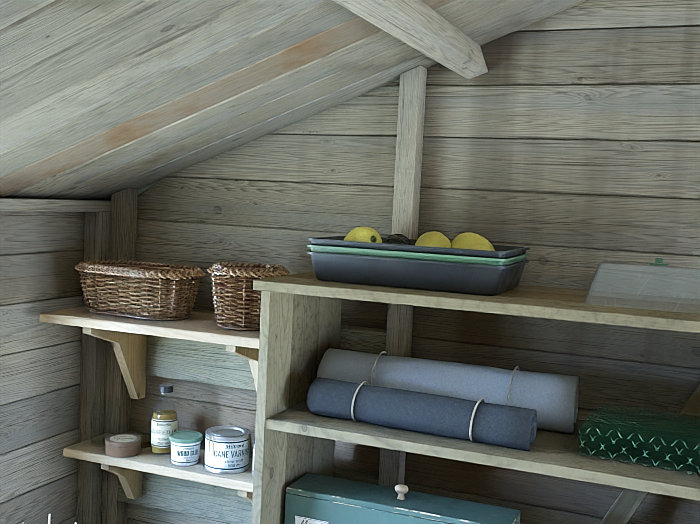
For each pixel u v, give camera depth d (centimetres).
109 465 201.4
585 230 175.3
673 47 167.4
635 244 171.8
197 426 212.8
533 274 179.7
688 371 169.4
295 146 198.7
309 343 176.9
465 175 184.0
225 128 185.2
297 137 198.4
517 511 161.8
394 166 189.9
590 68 173.3
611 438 144.1
